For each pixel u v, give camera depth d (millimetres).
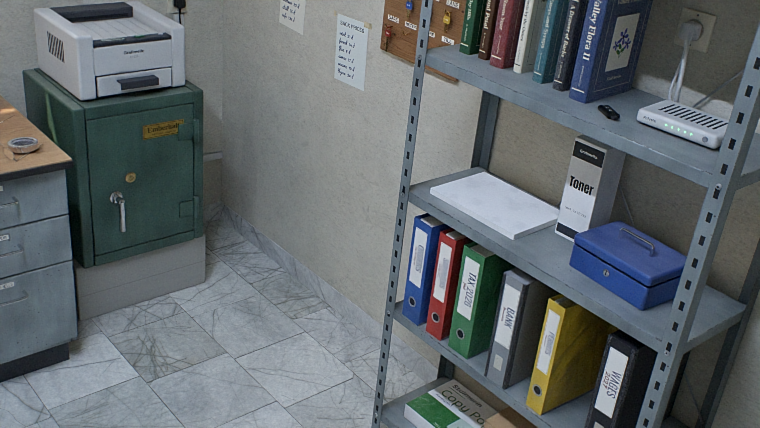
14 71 2983
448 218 2203
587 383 2201
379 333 3093
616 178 2083
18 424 2590
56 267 2643
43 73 2953
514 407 2179
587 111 1858
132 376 2829
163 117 2912
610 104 1914
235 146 3585
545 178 2331
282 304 3282
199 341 3029
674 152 1693
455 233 2275
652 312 1882
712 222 1630
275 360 2975
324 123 3059
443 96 2561
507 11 2012
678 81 1856
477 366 2278
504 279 2104
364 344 3107
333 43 2911
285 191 3367
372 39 2750
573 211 2111
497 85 1969
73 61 2709
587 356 2140
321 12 2922
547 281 1991
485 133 2450
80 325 3046
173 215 3106
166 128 2935
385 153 2834
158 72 2872
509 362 2163
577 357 2112
